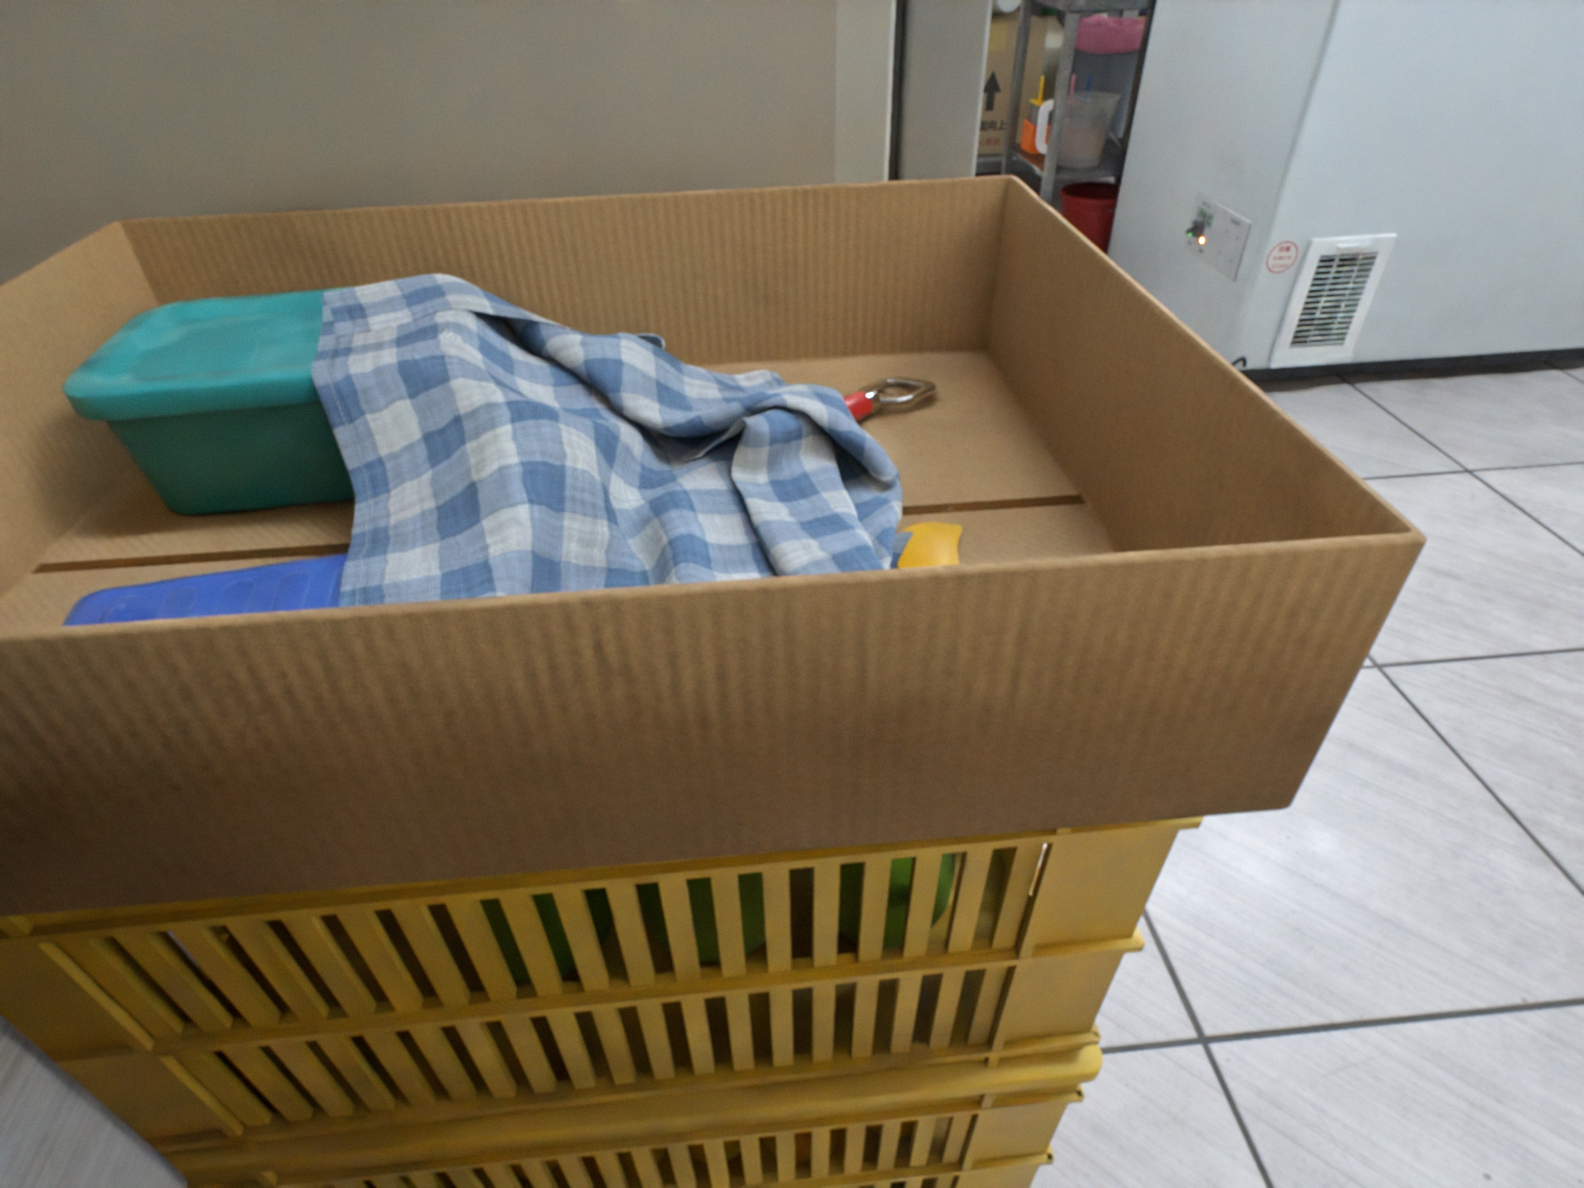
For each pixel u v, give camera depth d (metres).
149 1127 0.448
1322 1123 0.700
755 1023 0.519
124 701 0.240
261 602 0.358
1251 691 0.272
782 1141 0.526
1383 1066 0.732
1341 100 1.366
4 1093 0.126
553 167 0.554
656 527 0.424
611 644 0.240
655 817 0.287
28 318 0.448
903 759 0.279
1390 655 1.112
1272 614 0.253
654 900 0.513
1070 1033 0.481
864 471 0.480
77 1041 0.391
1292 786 0.302
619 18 0.509
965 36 0.533
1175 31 1.712
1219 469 0.334
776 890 0.370
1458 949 0.809
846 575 0.235
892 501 0.443
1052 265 0.486
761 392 0.509
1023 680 0.261
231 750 0.254
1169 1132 0.698
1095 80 2.418
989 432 0.522
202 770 0.258
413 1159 0.494
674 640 0.241
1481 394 1.650
